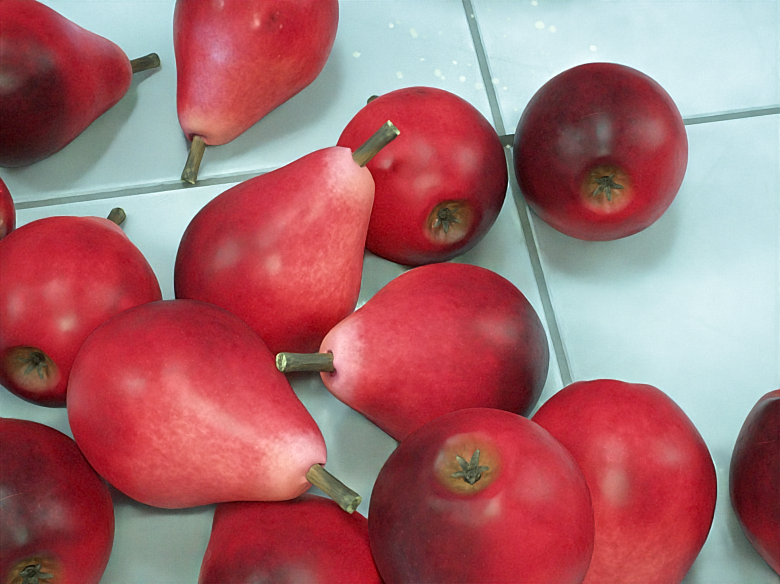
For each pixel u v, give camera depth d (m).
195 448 0.491
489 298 0.542
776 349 0.622
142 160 0.673
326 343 0.530
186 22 0.642
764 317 0.631
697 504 0.512
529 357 0.543
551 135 0.598
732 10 0.731
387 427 0.545
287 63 0.643
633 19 0.727
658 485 0.504
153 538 0.570
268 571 0.481
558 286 0.638
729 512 0.580
